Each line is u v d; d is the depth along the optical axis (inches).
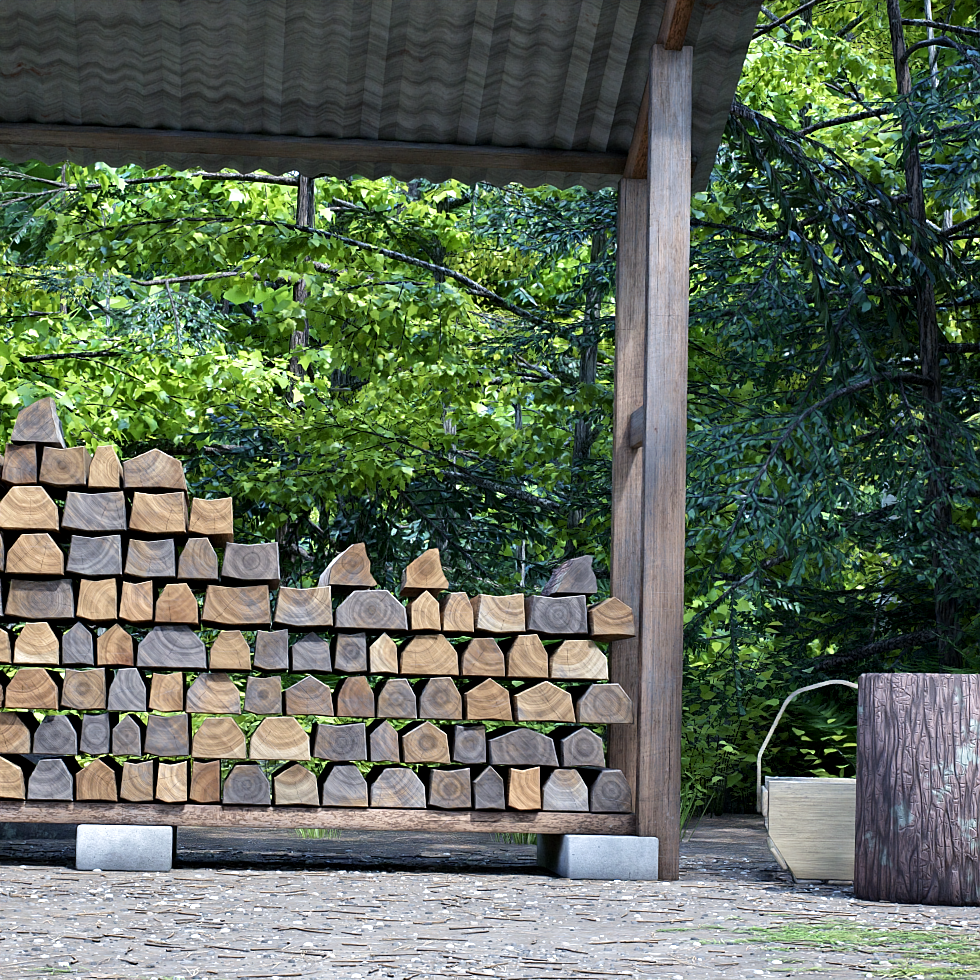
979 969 121.99
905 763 169.95
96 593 186.96
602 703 190.41
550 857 197.10
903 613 349.16
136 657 193.30
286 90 205.55
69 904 150.29
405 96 206.81
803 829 188.48
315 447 389.37
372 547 399.88
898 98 292.25
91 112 207.86
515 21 198.92
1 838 222.63
